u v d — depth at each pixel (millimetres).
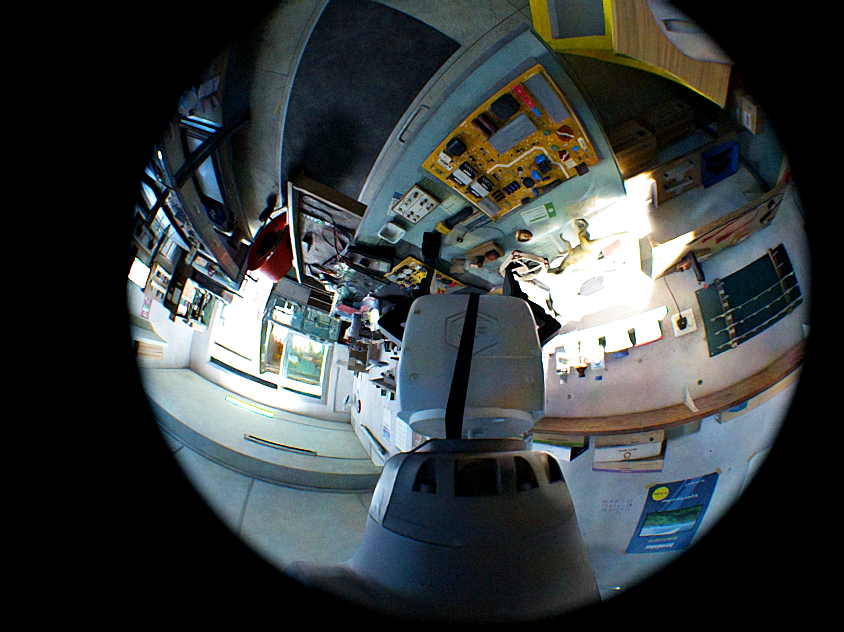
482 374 101
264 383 2456
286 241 1049
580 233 449
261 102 349
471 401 88
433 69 553
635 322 459
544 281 806
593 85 515
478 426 84
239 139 461
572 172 329
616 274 716
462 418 73
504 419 77
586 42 144
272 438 1258
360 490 1163
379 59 452
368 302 1076
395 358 1797
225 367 1714
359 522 630
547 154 303
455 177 359
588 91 556
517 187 376
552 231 528
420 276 769
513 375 101
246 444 704
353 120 746
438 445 68
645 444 293
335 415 3322
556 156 304
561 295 781
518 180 368
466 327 124
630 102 510
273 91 340
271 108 435
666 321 510
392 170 364
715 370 261
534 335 128
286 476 690
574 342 700
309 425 2422
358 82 541
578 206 431
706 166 311
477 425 82
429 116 261
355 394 3517
